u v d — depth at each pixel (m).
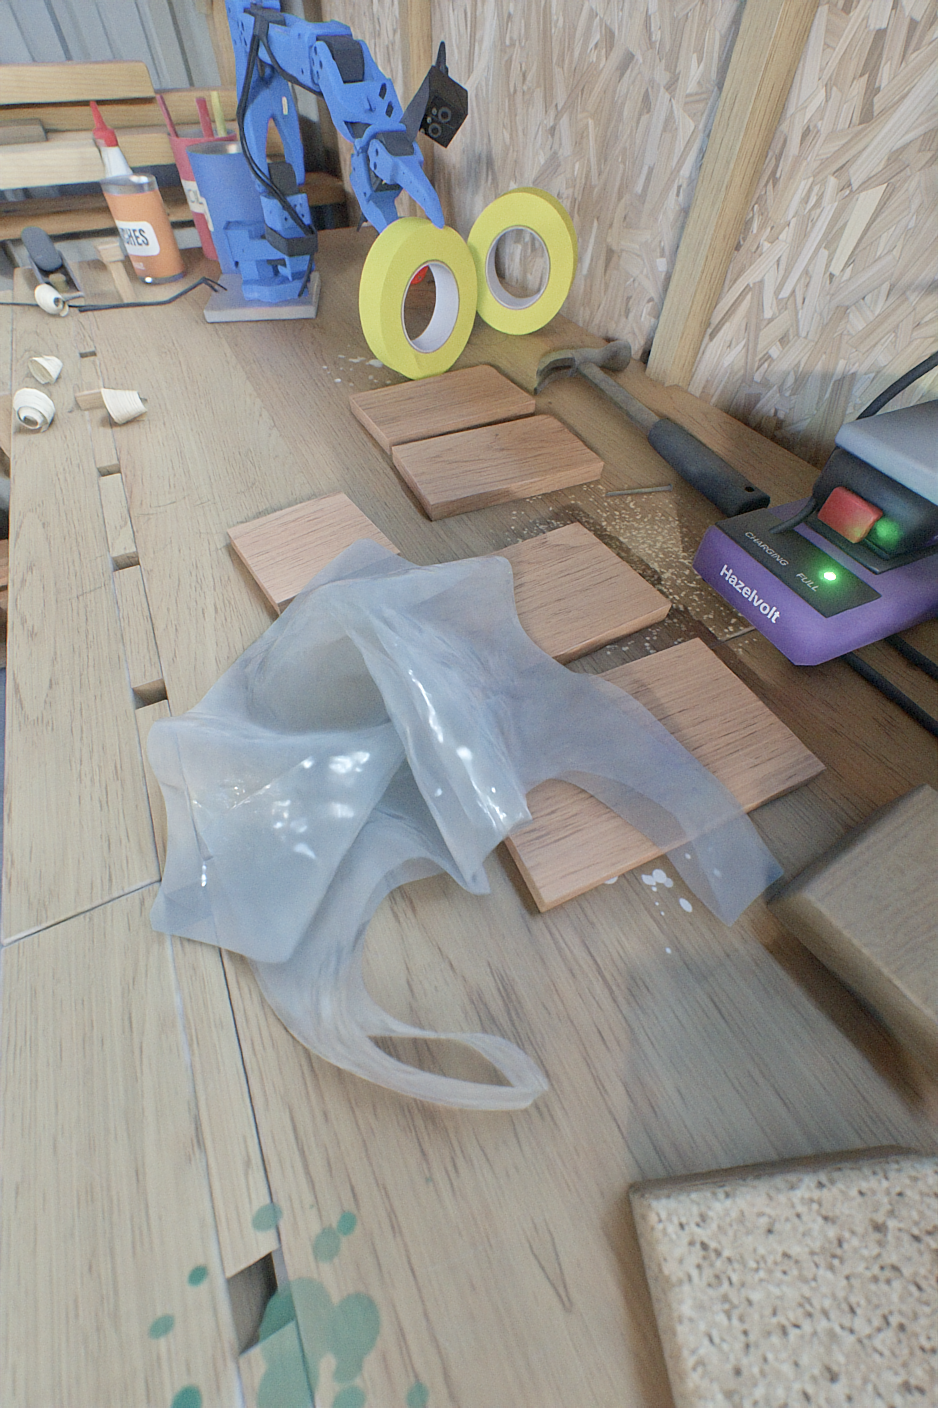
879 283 0.418
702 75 0.478
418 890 0.262
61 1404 0.167
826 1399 0.150
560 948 0.246
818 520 0.350
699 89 0.484
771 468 0.493
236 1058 0.221
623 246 0.620
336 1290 0.182
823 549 0.339
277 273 0.735
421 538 0.429
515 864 0.270
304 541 0.400
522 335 0.681
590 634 0.343
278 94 0.572
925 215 0.380
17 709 0.327
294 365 0.626
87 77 0.862
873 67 0.376
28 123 0.852
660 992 0.235
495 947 0.246
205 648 0.358
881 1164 0.181
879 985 0.214
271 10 0.520
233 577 0.401
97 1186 0.197
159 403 0.568
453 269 0.538
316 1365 0.171
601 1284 0.182
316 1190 0.197
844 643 0.317
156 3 1.046
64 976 0.239
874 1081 0.216
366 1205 0.194
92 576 0.401
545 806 0.271
